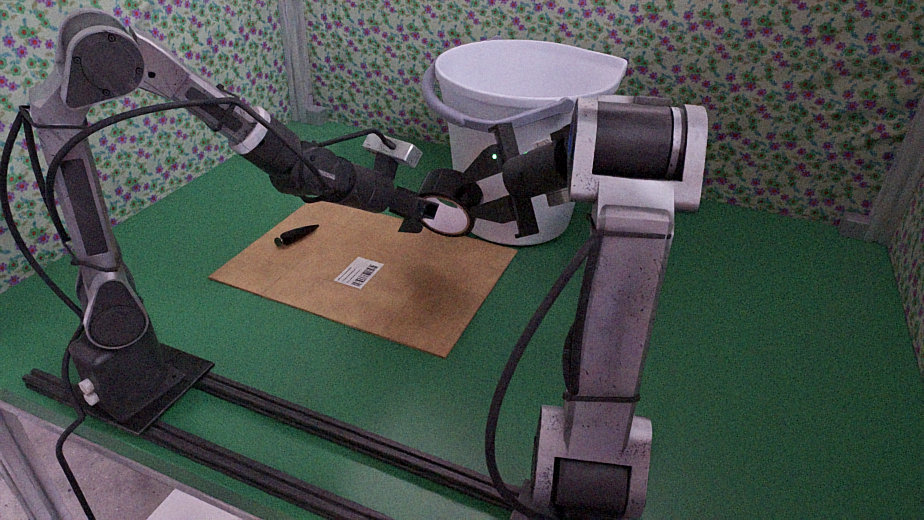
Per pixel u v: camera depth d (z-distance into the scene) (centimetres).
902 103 105.5
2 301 95.1
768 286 103.4
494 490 68.0
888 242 114.0
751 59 111.1
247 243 109.8
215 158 133.0
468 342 90.3
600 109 45.3
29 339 88.4
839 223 119.1
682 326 94.5
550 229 109.9
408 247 109.3
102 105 105.0
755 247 113.1
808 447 76.5
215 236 111.3
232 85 132.3
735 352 90.1
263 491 69.3
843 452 76.0
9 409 86.7
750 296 101.1
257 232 112.8
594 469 52.3
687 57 115.1
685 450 75.6
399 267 104.4
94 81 56.1
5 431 98.4
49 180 58.9
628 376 47.9
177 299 96.6
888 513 69.3
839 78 107.3
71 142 56.9
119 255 68.5
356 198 81.2
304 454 73.7
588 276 43.8
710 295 101.0
